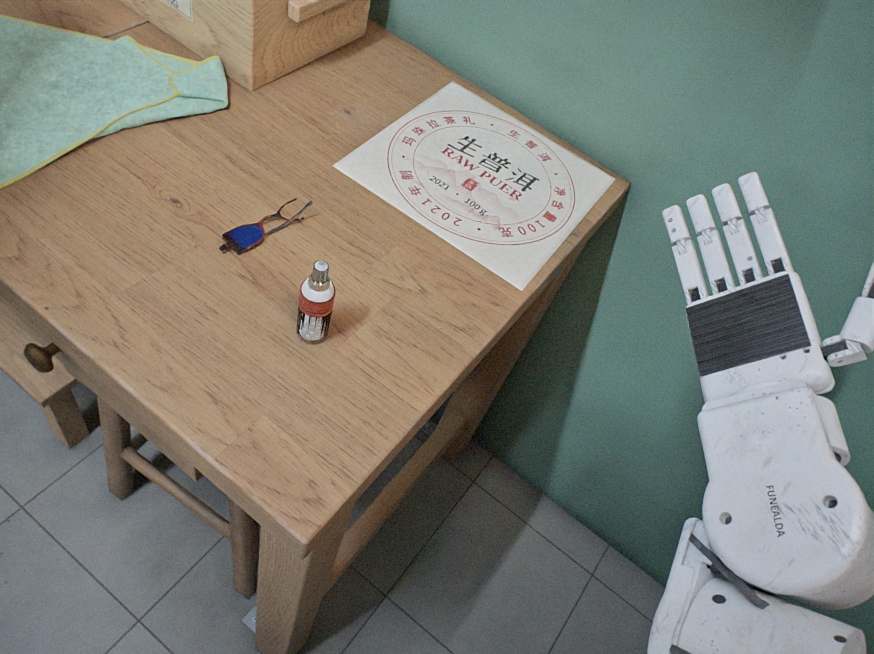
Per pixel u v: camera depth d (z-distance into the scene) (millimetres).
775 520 361
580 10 778
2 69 733
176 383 563
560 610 1290
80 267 609
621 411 1134
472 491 1396
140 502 1236
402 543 1299
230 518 977
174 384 562
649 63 767
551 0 792
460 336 659
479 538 1339
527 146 865
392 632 1200
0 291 610
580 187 839
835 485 350
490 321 679
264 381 582
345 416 580
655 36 746
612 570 1362
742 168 775
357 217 723
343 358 614
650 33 747
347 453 560
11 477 1211
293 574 701
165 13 814
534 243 760
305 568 661
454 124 858
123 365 562
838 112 683
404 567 1273
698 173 809
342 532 704
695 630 380
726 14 692
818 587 340
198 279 630
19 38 769
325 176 750
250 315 619
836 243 761
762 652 354
